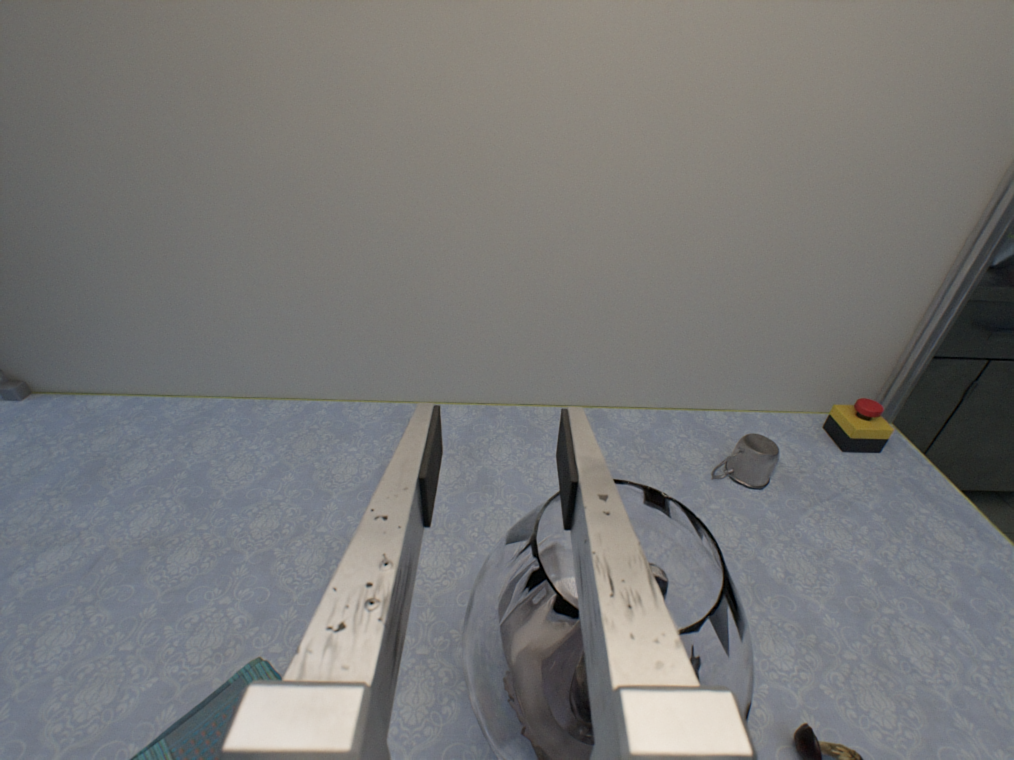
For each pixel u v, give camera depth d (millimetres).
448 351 854
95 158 674
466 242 744
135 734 469
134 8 580
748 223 731
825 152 675
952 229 738
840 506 742
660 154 676
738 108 644
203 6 580
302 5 580
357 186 697
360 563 106
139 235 735
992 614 605
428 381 890
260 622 562
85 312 807
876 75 624
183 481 733
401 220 724
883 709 512
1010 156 680
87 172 684
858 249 754
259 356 857
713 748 77
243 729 77
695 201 712
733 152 675
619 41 602
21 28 591
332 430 841
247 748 75
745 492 758
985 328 1305
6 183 691
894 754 479
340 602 99
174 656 528
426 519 140
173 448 790
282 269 767
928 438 1534
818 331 836
